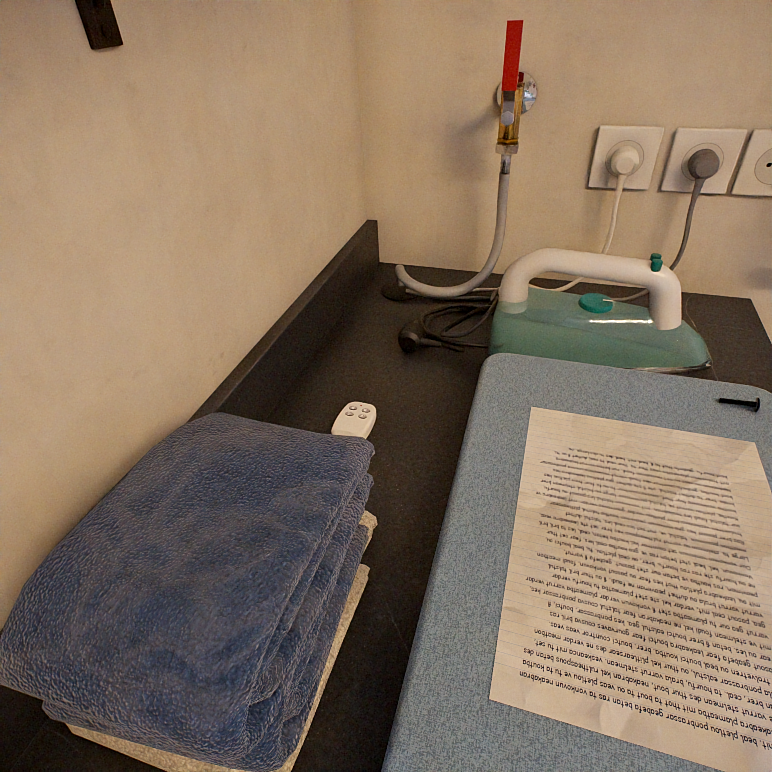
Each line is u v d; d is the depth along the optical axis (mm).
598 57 688
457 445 587
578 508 449
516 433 525
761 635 359
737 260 786
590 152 758
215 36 471
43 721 378
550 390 576
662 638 360
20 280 331
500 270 909
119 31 367
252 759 293
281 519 336
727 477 469
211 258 515
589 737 316
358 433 589
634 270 616
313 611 317
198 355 519
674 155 721
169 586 293
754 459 485
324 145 717
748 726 317
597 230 820
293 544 319
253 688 278
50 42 326
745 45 638
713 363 687
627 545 418
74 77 345
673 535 424
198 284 502
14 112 311
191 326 502
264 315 632
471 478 481
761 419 526
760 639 357
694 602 379
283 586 298
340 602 374
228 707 258
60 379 370
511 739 317
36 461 362
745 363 684
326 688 392
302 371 709
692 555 409
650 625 367
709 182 728
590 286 864
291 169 640
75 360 380
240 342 590
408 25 730
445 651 360
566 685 339
